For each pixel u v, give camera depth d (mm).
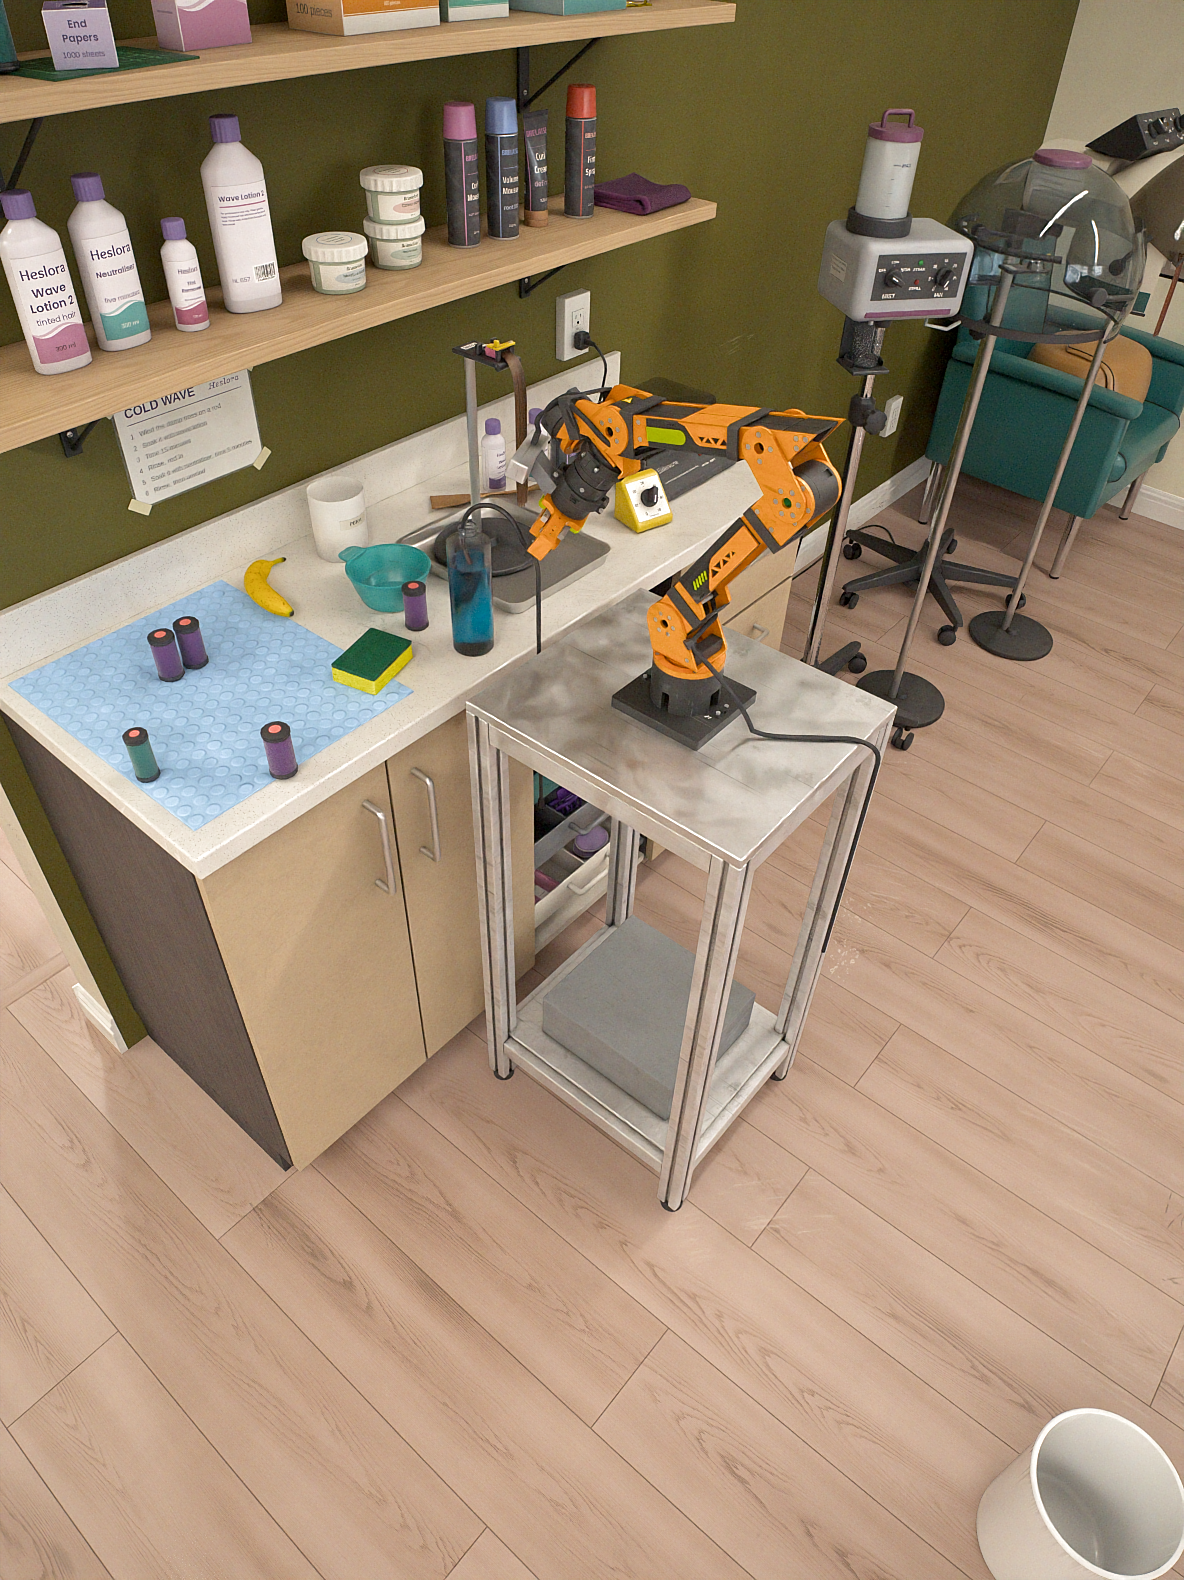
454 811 1617
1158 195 2212
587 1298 1715
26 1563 1411
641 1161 1897
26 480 1370
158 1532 1448
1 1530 1439
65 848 1661
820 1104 1993
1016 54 2964
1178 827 2585
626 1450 1550
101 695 1429
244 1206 1810
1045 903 2386
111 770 1324
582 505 1304
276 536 1717
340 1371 1619
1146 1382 1634
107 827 1419
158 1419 1557
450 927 1771
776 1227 1813
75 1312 1666
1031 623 3206
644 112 1930
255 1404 1578
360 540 1695
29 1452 1514
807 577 3394
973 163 3075
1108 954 2281
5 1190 1811
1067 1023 2144
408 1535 1460
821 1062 2061
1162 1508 1320
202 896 1293
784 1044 1927
